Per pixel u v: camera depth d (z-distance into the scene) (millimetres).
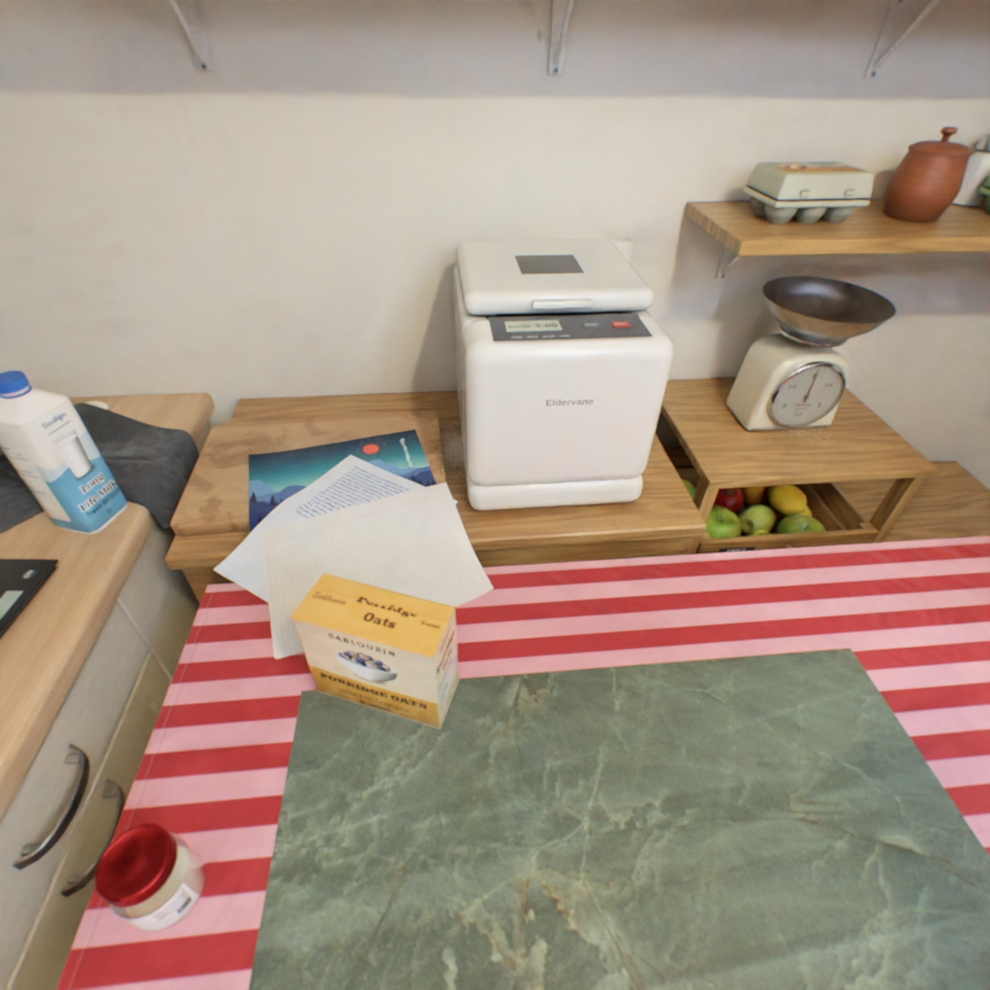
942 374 1238
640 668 655
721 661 664
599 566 777
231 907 476
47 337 988
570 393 718
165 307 974
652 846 515
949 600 741
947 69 859
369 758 572
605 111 850
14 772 561
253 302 984
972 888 494
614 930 468
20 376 672
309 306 999
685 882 494
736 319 1100
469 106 829
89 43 741
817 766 573
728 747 586
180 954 452
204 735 588
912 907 483
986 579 769
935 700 631
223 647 670
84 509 762
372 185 884
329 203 894
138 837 445
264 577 753
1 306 946
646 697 628
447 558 784
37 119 788
